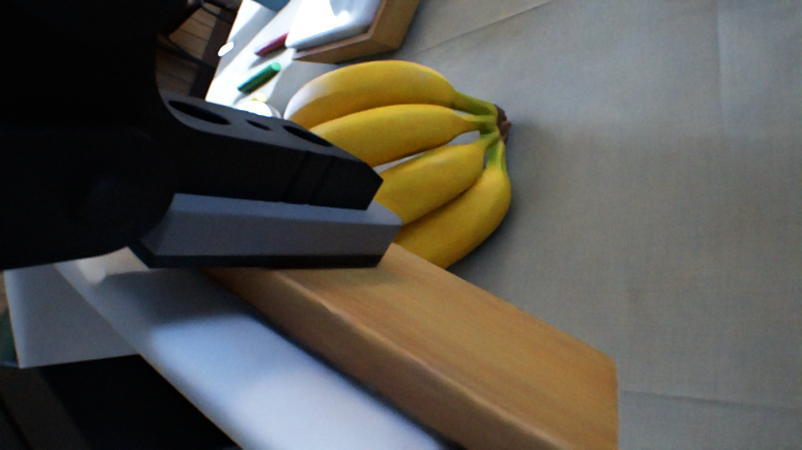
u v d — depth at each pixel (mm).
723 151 240
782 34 236
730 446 197
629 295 250
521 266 301
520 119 338
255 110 576
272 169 61
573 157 300
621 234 264
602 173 283
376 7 439
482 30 395
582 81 313
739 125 238
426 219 316
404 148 303
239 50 770
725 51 254
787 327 198
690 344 223
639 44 292
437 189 298
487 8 400
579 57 321
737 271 219
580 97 310
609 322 253
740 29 252
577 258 277
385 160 311
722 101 248
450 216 308
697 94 258
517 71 355
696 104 257
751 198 224
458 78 395
